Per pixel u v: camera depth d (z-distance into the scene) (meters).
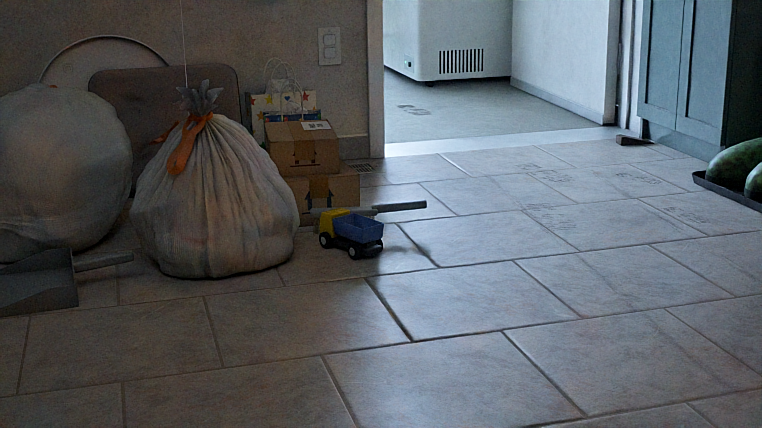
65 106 2.163
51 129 2.095
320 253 2.173
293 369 1.613
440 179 2.768
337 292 1.944
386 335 1.740
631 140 3.137
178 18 2.751
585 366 1.605
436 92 4.145
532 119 3.563
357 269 2.070
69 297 1.878
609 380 1.554
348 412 1.472
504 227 2.332
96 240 2.215
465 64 4.216
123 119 2.615
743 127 2.773
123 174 2.270
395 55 4.470
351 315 1.830
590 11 3.435
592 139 3.226
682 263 2.072
